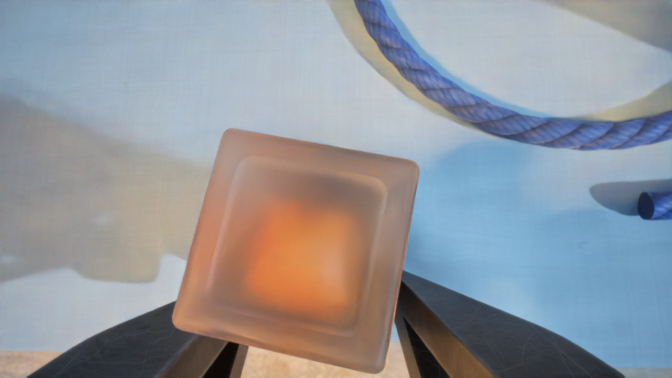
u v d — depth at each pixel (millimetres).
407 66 202
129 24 228
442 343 96
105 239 204
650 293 184
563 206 194
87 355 79
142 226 203
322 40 219
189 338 87
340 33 219
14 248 206
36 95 223
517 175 198
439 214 186
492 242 187
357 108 210
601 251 189
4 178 214
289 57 218
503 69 209
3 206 211
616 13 212
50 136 217
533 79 207
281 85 215
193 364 87
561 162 198
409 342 121
